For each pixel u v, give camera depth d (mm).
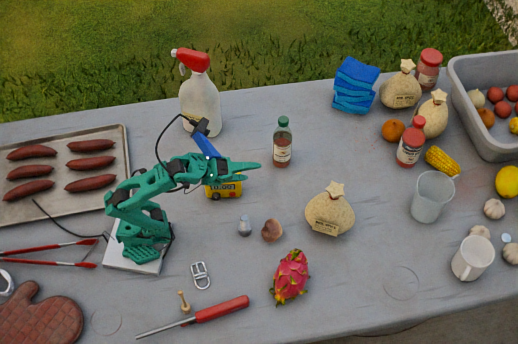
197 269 1268
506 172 1357
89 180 1378
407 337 1919
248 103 1572
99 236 1293
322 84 1617
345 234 1331
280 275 1192
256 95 1590
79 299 1227
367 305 1225
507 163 1456
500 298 1235
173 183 1071
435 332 1927
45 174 1426
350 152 1474
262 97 1586
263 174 1432
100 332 1182
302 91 1600
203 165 1092
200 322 1188
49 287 1242
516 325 1932
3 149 1468
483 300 1229
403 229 1339
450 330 1930
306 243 1317
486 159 1440
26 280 1250
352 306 1224
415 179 1424
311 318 1208
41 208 1358
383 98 1519
